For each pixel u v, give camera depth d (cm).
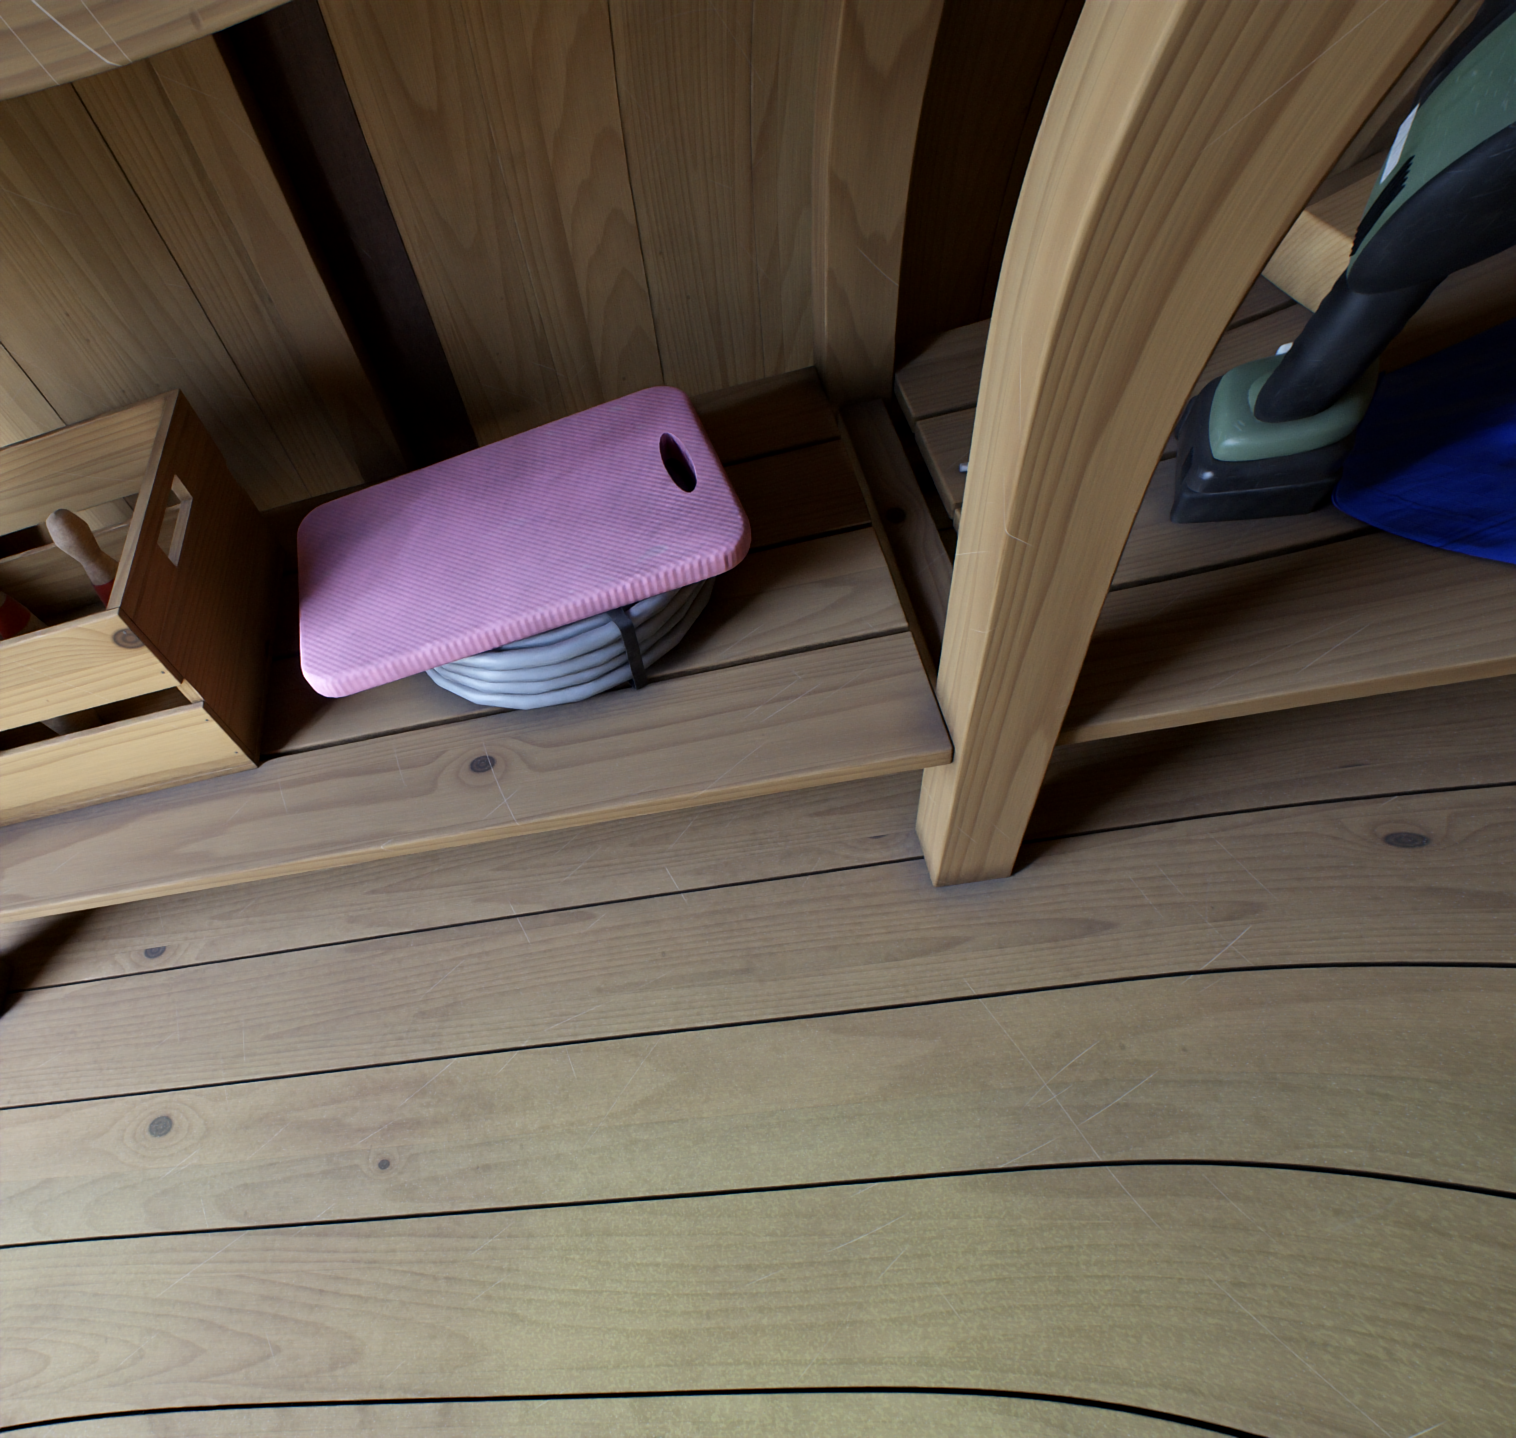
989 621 57.0
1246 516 73.4
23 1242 94.3
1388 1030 72.7
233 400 107.5
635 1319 75.2
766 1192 77.5
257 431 111.1
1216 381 76.0
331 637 79.9
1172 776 86.6
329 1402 83.9
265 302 98.0
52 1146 99.3
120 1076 101.6
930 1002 82.4
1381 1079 71.3
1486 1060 71.3
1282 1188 69.0
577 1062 87.9
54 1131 100.2
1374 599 67.5
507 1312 78.1
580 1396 78.7
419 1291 81.0
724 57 81.9
